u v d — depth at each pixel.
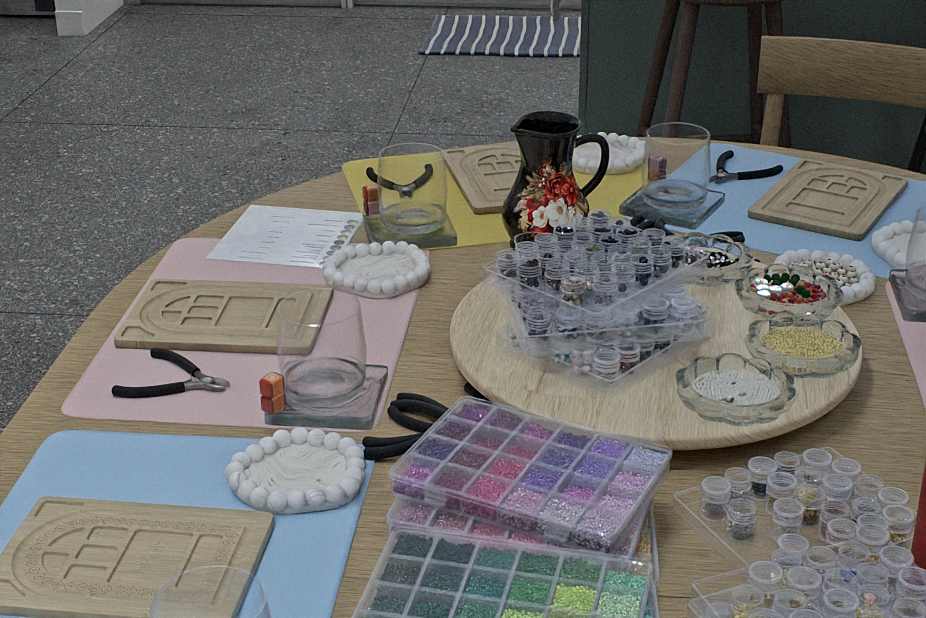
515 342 1.314
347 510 1.159
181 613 1.029
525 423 1.170
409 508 1.101
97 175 3.835
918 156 3.417
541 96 4.386
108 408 1.305
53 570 1.079
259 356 1.391
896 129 3.450
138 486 1.192
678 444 1.191
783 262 1.530
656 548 1.111
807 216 1.659
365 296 1.501
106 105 4.350
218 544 1.107
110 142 4.061
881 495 1.172
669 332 1.329
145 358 1.389
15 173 3.854
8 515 1.156
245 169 3.863
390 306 1.484
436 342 1.415
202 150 3.996
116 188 3.751
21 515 1.156
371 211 1.658
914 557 1.026
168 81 4.554
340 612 1.046
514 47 4.819
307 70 4.641
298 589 1.068
